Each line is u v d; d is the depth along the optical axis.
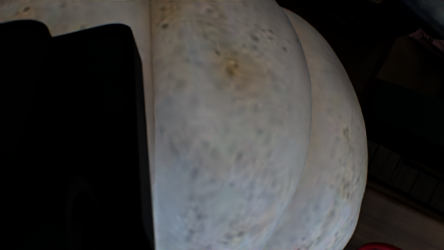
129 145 0.055
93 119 0.060
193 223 0.084
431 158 1.147
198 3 0.092
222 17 0.092
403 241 0.495
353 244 0.457
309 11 0.619
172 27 0.089
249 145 0.085
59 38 0.077
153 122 0.084
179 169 0.083
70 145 0.057
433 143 0.741
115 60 0.069
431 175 1.853
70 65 0.070
